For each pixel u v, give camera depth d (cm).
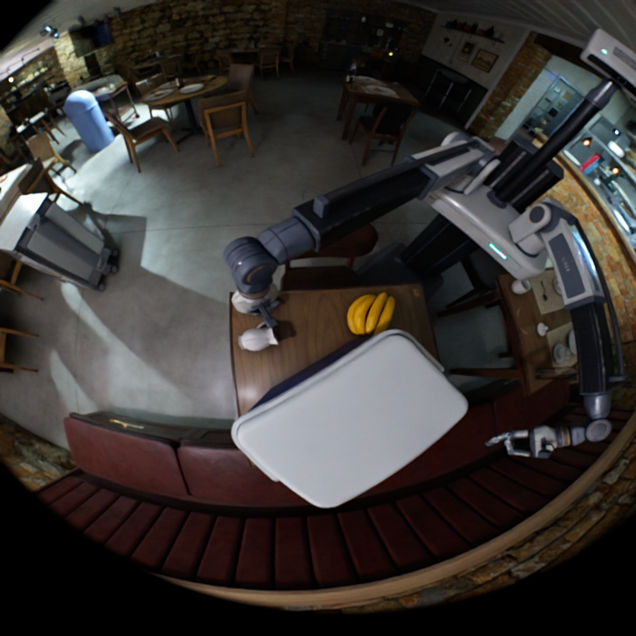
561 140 39.7
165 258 145.0
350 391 32.7
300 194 196.2
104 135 180.1
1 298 71.3
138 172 179.0
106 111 112.9
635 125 200.8
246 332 62.1
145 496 33.7
